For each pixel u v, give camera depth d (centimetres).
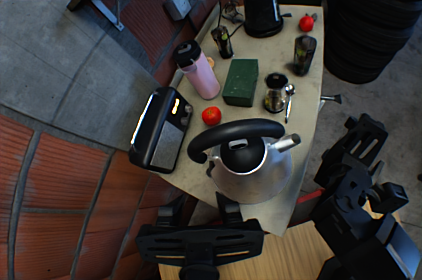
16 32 17.2
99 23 33.7
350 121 19.3
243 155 25.7
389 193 12.3
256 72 47.3
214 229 14.5
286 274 35.4
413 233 51.0
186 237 14.7
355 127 16.3
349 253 9.8
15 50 18.3
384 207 13.2
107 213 52.6
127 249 66.1
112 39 37.3
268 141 27.6
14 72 19.5
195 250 13.7
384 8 45.2
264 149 26.5
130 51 45.3
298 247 37.3
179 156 52.8
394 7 40.2
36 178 29.1
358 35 72.5
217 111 47.1
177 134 48.6
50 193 32.9
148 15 46.3
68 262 38.1
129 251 67.7
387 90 92.9
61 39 26.1
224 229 14.7
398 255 5.6
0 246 18.3
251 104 47.1
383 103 92.5
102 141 43.8
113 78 41.7
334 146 19.7
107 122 43.9
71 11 25.4
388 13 45.4
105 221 52.2
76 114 34.9
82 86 34.4
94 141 43.0
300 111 41.9
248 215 38.2
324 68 126.0
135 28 44.2
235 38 62.6
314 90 42.0
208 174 44.9
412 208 58.3
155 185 75.6
